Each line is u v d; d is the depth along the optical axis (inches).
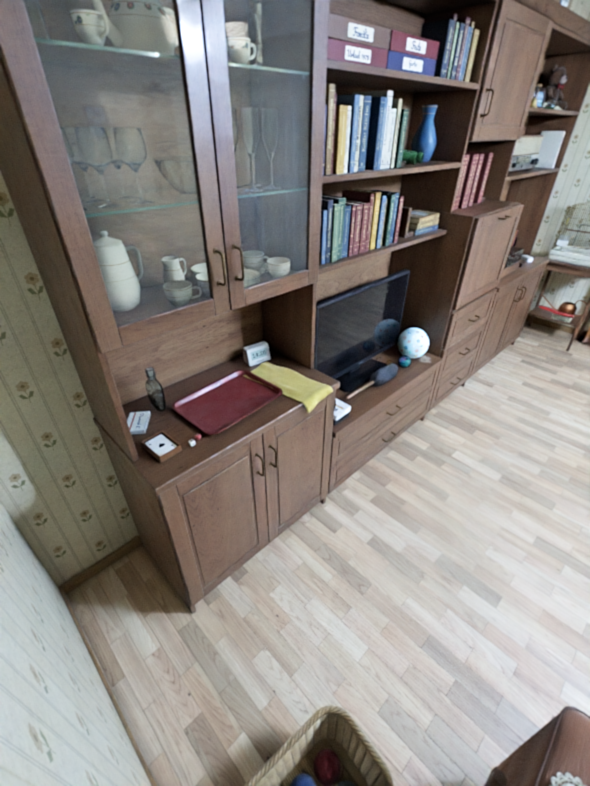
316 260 53.21
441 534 73.64
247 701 52.03
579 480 85.22
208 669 55.05
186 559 52.81
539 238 141.74
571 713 32.21
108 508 63.03
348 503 79.52
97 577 66.11
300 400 56.82
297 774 45.92
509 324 120.04
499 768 41.06
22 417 47.80
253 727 49.78
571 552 70.71
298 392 58.48
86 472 57.37
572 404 108.72
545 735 32.93
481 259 82.73
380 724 50.13
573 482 84.72
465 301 85.76
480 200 86.37
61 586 62.40
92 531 62.67
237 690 53.03
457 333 90.93
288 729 49.64
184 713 50.92
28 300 43.11
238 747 48.17
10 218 39.07
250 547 63.91
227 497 53.61
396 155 59.15
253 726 49.87
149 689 53.06
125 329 38.00
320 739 48.56
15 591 29.17
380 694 52.78
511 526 75.23
